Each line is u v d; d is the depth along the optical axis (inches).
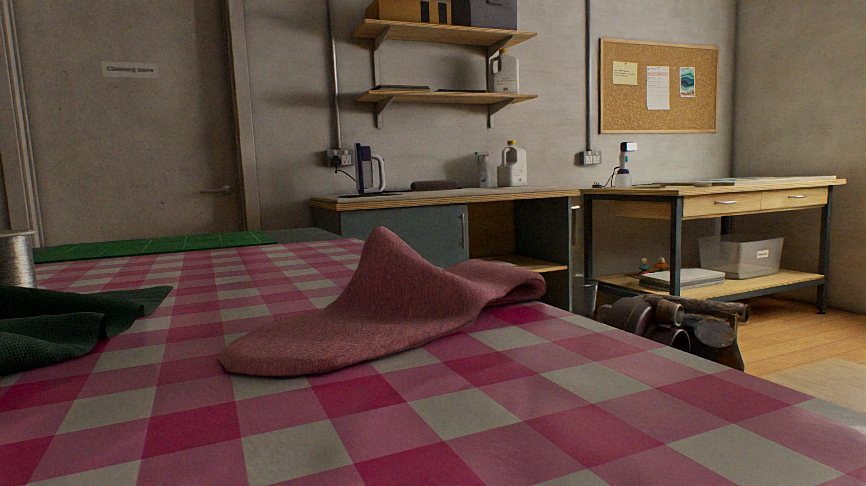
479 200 102.82
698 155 158.73
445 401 8.09
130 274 21.05
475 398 8.16
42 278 20.93
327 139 115.34
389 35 114.56
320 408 8.02
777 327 127.40
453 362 9.76
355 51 115.81
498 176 125.62
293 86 111.48
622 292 130.03
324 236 32.73
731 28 158.81
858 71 131.38
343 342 10.19
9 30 93.30
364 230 95.63
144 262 24.22
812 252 145.06
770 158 153.43
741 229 163.62
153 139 105.68
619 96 144.46
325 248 26.59
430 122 124.28
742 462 6.13
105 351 11.25
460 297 11.88
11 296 12.77
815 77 140.52
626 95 145.35
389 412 7.79
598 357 9.72
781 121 149.64
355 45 115.68
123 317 13.00
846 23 132.85
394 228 97.83
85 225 102.63
